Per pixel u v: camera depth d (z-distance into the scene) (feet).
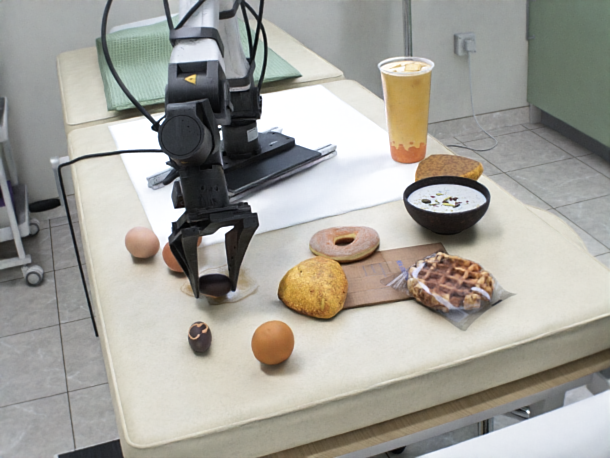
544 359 3.079
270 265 3.647
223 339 3.162
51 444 5.919
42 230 9.231
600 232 8.217
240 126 4.381
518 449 2.797
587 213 8.615
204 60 3.292
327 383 2.876
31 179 9.222
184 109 3.043
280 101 5.663
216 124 3.186
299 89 5.876
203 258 3.748
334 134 5.015
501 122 10.994
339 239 3.740
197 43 3.312
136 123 5.496
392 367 2.930
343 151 4.759
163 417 2.761
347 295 3.352
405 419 3.016
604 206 8.732
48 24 8.525
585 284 3.305
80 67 7.022
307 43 9.624
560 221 5.113
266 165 4.436
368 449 3.064
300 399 2.824
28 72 8.678
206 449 2.720
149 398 2.860
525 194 9.139
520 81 10.838
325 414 2.829
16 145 8.988
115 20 8.758
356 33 9.769
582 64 9.489
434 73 10.356
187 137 3.030
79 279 8.152
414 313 3.223
